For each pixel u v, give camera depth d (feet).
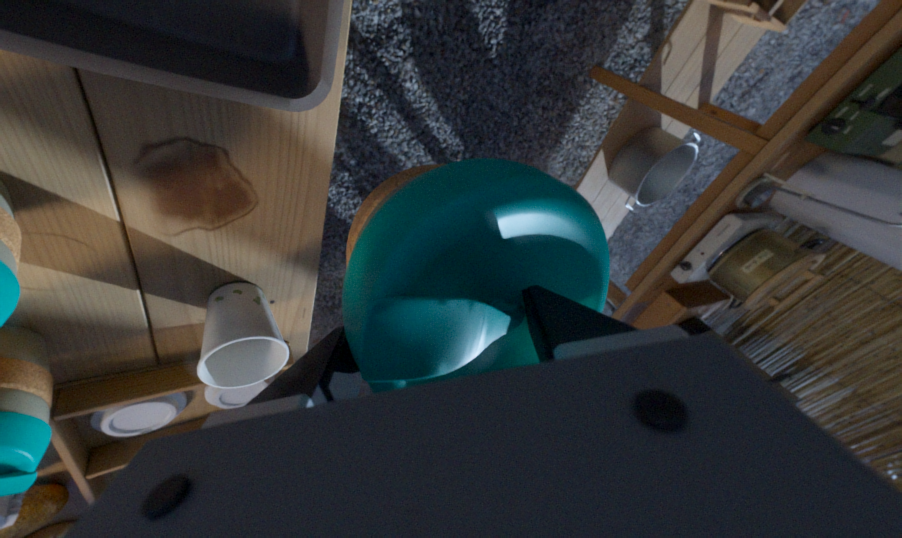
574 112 5.465
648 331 0.271
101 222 1.051
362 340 0.290
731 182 3.775
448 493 0.164
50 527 1.825
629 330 0.293
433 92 4.248
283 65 0.957
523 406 0.194
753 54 6.396
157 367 1.457
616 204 6.128
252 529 0.175
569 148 5.923
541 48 4.509
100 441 1.584
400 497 0.168
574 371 0.206
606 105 5.625
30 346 1.125
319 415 0.226
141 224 1.096
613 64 5.182
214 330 1.193
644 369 0.196
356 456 0.193
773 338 5.051
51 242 1.038
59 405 1.290
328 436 0.210
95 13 0.784
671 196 8.433
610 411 0.179
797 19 6.301
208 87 0.796
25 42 0.668
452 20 3.855
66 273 1.105
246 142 1.067
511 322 0.386
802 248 3.861
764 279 3.901
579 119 5.578
